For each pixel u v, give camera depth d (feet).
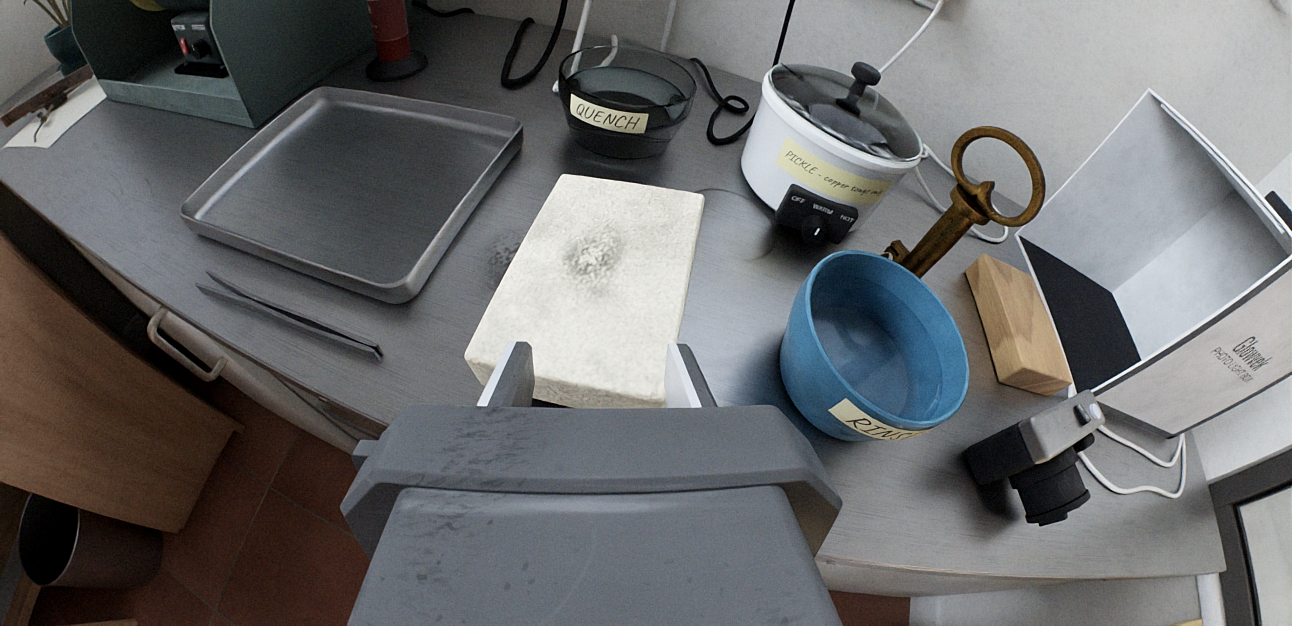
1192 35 0.801
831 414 0.688
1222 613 0.756
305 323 0.682
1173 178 0.985
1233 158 1.013
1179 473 0.955
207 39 0.930
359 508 0.241
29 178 0.611
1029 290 1.105
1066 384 0.926
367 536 0.255
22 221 1.131
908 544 0.690
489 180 0.949
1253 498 0.855
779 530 0.235
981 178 1.742
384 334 0.721
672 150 1.216
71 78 0.830
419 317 0.757
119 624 1.248
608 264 0.751
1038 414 0.677
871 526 0.701
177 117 0.929
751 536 0.231
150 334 0.804
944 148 1.696
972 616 2.273
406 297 0.744
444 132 1.064
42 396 0.868
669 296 0.718
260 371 1.239
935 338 0.808
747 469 0.271
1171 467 0.962
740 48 1.617
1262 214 0.602
